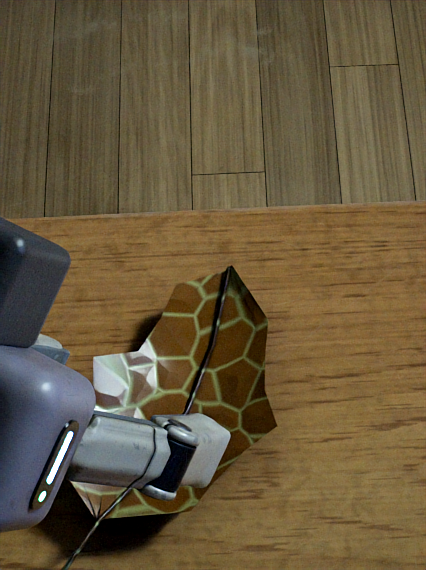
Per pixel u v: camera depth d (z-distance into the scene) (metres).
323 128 1.435
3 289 0.269
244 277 0.462
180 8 1.529
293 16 1.515
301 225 0.472
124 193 1.406
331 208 0.475
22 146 1.443
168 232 0.473
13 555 0.417
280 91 1.463
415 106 1.444
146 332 0.454
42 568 0.414
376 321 0.451
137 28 1.517
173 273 0.464
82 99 1.471
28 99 1.475
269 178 1.407
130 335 0.453
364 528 0.415
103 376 0.433
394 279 0.459
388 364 0.443
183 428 0.339
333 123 1.438
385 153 1.416
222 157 1.423
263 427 0.424
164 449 0.333
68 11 1.536
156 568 0.412
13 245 0.268
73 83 1.482
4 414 0.270
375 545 0.413
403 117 1.438
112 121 1.454
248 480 0.425
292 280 0.461
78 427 0.283
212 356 0.445
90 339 0.453
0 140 1.449
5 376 0.271
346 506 0.419
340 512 0.419
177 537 0.417
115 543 0.417
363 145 1.422
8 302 0.271
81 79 1.485
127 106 1.463
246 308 0.447
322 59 1.482
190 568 0.412
